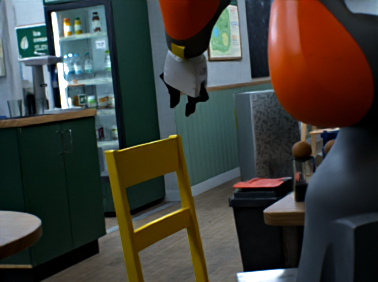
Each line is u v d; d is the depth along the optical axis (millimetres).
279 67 1099
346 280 1079
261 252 3540
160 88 6431
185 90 1744
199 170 6806
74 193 4441
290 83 1083
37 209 4104
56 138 4301
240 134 7106
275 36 1122
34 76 4489
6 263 4128
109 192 5946
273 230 3489
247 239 3561
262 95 6784
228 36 7630
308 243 1158
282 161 6866
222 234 4929
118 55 5856
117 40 5855
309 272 1144
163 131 6466
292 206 1481
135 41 6126
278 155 6855
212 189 6975
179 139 2065
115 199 1757
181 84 1738
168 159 2013
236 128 7200
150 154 1928
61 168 4331
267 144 6821
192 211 2065
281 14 1126
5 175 4066
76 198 4458
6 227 1561
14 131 4009
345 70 1061
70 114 4424
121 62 5894
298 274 1182
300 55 1072
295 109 1100
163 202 6488
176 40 1620
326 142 1594
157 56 6409
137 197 6017
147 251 4641
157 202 6446
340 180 1116
